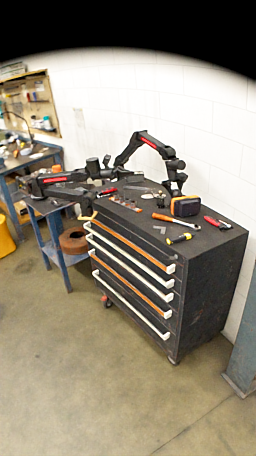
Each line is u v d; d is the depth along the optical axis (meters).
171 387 2.043
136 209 1.411
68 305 2.474
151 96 1.137
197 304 1.533
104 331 2.310
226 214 1.432
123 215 1.404
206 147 1.181
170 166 1.266
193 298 1.463
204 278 1.381
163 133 1.329
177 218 1.356
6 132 2.976
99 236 1.646
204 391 2.004
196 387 2.023
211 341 2.174
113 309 2.401
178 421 1.932
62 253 2.166
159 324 1.805
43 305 2.509
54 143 2.392
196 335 1.810
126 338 2.259
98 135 1.803
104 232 1.648
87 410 2.034
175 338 1.743
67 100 1.693
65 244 2.311
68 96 1.639
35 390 2.145
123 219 1.399
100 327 2.331
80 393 2.096
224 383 2.013
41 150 2.398
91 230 1.677
